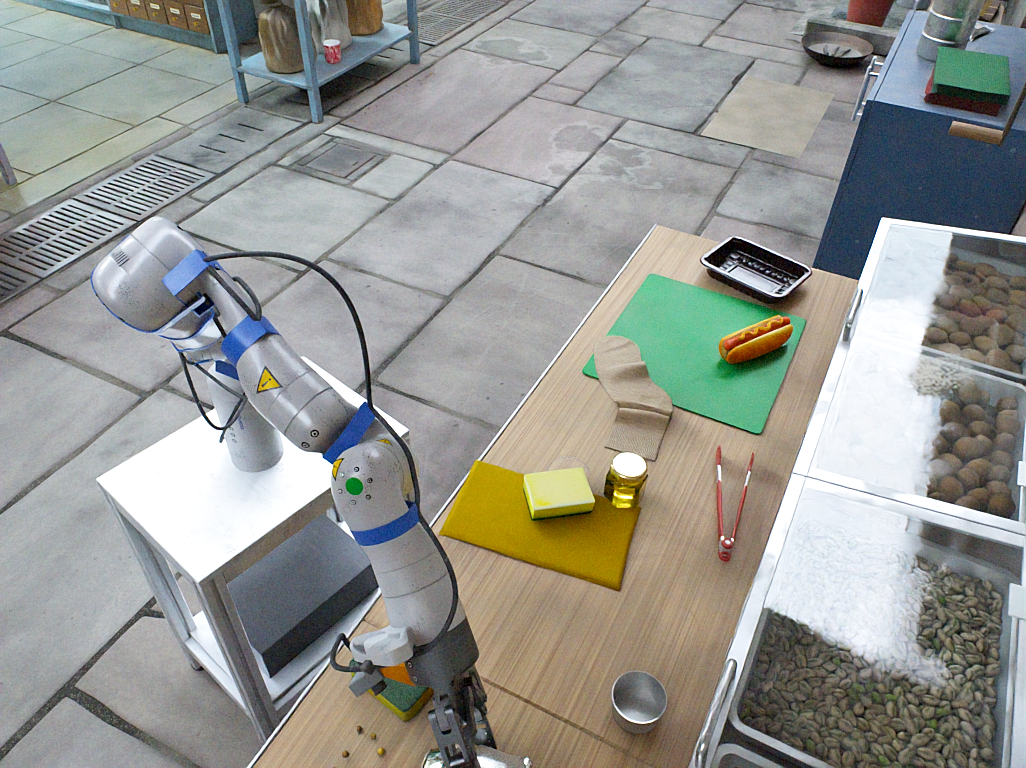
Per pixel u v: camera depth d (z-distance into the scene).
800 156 3.765
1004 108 2.112
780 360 1.423
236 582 1.704
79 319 2.739
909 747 0.793
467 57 4.563
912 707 0.821
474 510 1.160
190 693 1.782
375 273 2.991
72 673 1.813
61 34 4.665
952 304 1.322
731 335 1.400
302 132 3.821
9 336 2.672
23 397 2.457
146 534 1.351
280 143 3.732
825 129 3.984
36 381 2.511
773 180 3.584
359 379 2.553
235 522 1.337
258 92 4.142
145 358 2.601
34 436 2.339
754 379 1.384
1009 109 2.108
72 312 2.767
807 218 3.350
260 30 3.769
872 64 2.499
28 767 1.658
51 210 3.248
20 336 2.671
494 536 1.127
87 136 3.731
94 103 3.994
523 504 1.171
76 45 4.549
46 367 2.560
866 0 4.742
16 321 2.731
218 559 1.283
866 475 1.048
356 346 2.672
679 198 3.447
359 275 2.973
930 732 0.799
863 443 1.130
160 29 4.628
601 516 1.158
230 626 1.378
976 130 1.684
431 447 2.345
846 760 0.782
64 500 2.169
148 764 1.668
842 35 4.721
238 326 0.807
